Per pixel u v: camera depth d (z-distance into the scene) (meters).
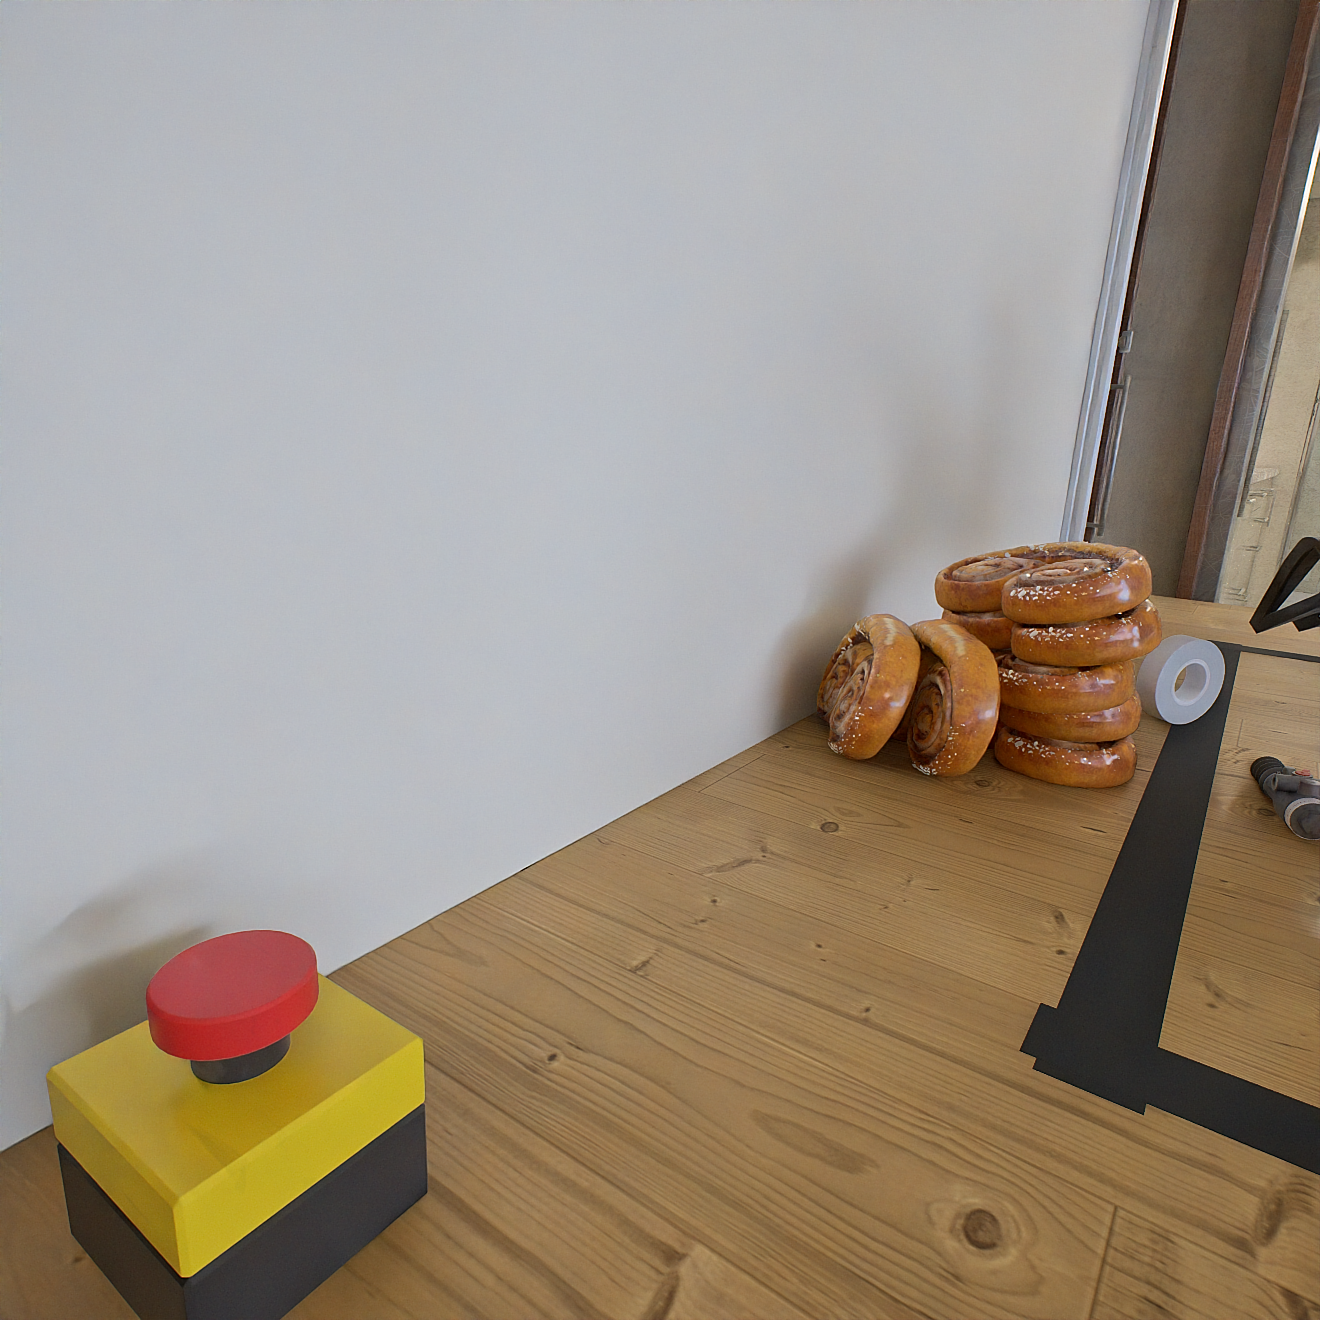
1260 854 0.495
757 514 0.573
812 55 0.523
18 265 0.229
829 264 0.589
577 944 0.382
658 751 0.527
